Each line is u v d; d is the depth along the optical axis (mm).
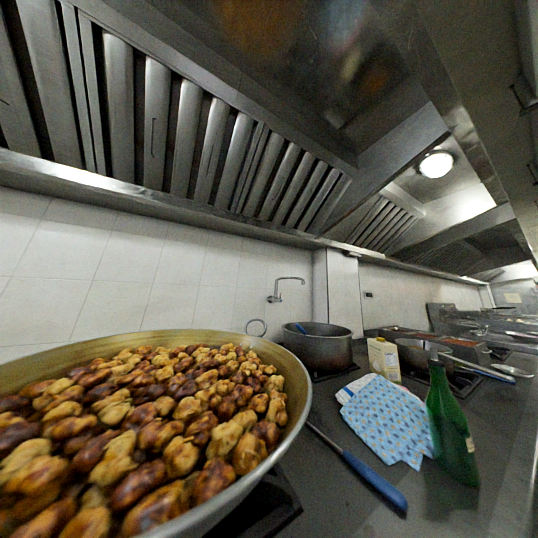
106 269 677
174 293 781
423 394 580
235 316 904
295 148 712
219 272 910
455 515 259
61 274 611
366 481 302
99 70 451
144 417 255
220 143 624
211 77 507
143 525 148
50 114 463
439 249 1832
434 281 2607
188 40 483
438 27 984
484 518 257
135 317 691
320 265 1218
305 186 857
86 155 535
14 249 568
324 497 276
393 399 458
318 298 1171
